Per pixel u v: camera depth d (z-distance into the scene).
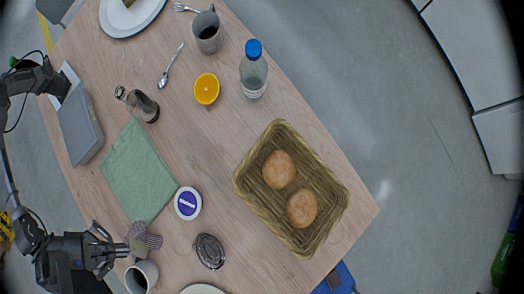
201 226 0.681
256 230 0.680
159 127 0.702
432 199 1.405
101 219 0.682
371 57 1.477
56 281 0.313
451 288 1.346
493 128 1.190
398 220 1.399
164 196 0.670
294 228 0.673
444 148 1.430
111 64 0.719
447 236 1.381
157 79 0.713
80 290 0.672
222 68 0.713
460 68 1.299
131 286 0.594
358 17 1.498
